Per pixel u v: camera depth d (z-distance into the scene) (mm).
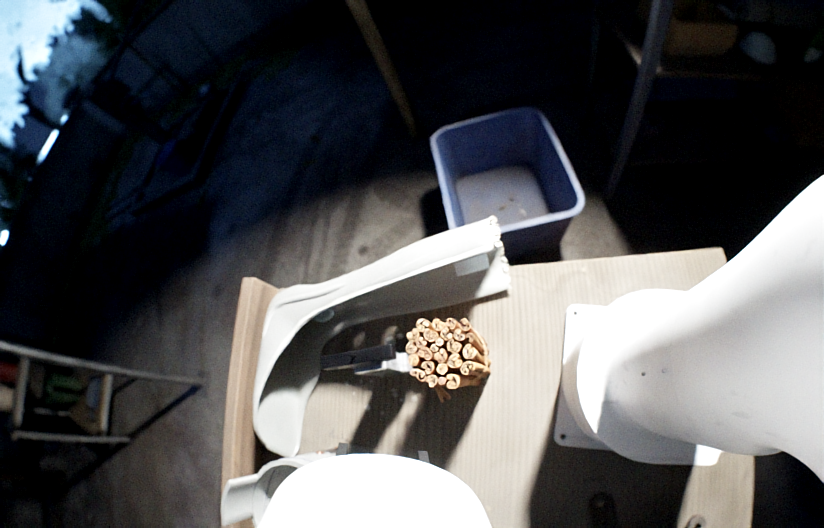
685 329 92
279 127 1933
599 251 996
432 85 1551
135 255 2224
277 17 2544
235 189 1872
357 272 310
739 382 55
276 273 1485
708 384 71
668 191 952
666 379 103
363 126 1617
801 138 542
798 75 353
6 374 914
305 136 1778
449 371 212
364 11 842
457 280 323
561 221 830
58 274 2971
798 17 317
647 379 122
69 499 1751
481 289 310
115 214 2730
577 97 1218
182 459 1354
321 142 1693
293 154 1757
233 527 271
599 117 915
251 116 2163
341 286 306
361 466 86
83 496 1658
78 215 3266
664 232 921
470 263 316
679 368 92
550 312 284
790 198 716
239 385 326
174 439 1415
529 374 273
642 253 934
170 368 1588
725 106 735
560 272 292
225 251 1698
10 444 1971
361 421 314
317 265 1407
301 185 1630
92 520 1534
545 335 279
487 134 1043
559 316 279
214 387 1411
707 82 701
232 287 1576
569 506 220
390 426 302
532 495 235
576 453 235
